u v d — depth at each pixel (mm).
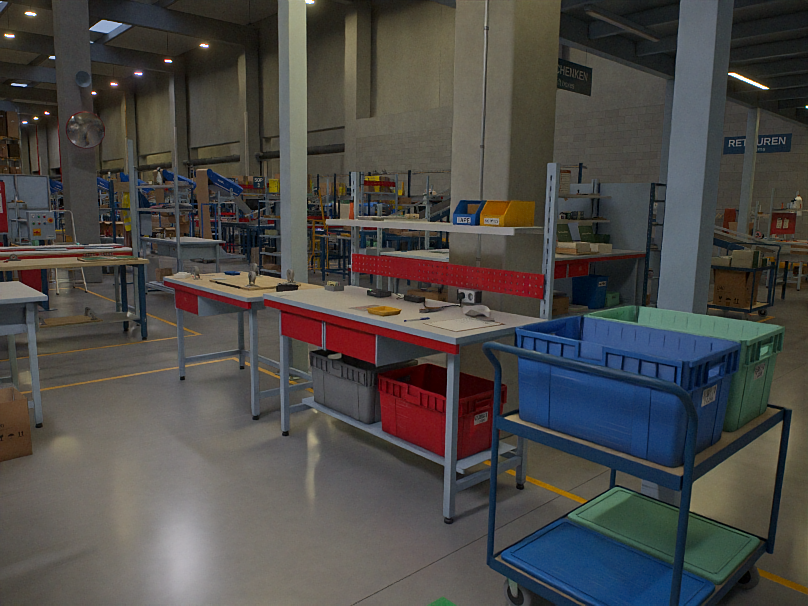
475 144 3702
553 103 3753
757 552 2250
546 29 3616
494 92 3559
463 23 3679
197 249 8697
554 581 2042
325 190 22115
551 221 2949
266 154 32314
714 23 2446
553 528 2380
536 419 2058
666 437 1725
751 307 7843
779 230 11973
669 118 9135
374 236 11655
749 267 7887
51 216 7934
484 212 3001
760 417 2169
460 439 2972
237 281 4543
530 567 2122
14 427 3409
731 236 10010
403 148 23557
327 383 3703
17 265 5588
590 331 2288
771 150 14250
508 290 3167
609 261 8584
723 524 2450
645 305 8282
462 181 3807
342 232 12389
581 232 7762
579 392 1920
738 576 2130
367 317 3001
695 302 2638
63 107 10248
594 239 7917
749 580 2316
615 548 2247
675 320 2477
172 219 8756
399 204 13976
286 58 4749
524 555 2196
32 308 3789
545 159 3771
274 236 11762
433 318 3002
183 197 25906
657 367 1714
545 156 3767
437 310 3216
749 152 11457
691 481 1641
